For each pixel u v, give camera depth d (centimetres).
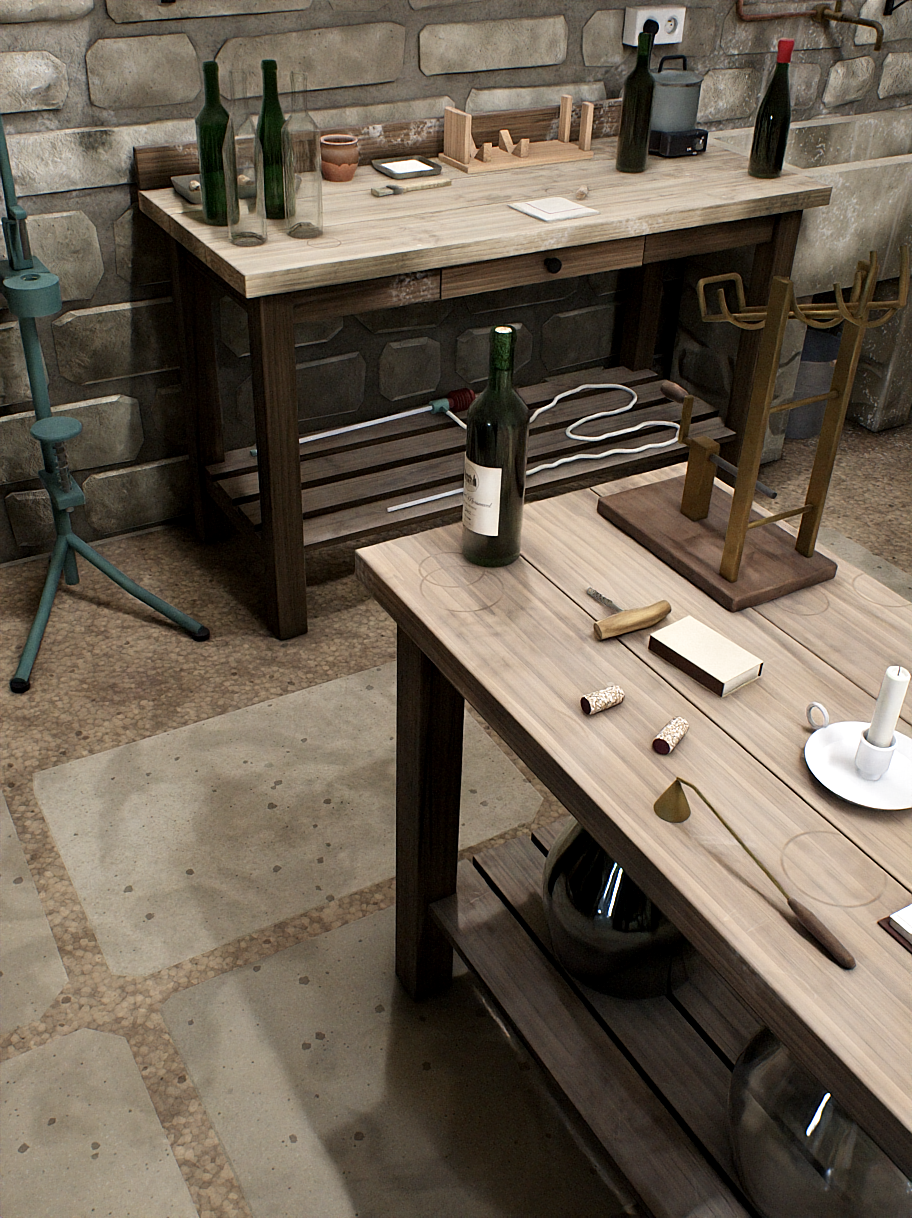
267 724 249.1
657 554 154.4
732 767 121.7
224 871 215.3
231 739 244.9
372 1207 165.2
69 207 263.0
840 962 101.0
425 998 193.9
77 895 209.8
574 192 272.8
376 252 233.3
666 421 323.7
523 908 181.3
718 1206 143.9
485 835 224.6
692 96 295.2
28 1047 184.5
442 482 293.9
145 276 277.6
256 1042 186.2
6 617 278.1
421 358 327.5
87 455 292.3
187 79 260.6
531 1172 170.0
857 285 131.6
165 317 285.0
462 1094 179.9
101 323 278.0
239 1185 167.4
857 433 372.6
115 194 266.6
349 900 210.7
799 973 100.6
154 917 206.1
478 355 336.4
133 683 259.3
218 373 301.0
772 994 99.6
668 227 264.8
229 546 306.7
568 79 309.3
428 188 271.1
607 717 127.6
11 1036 186.1
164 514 312.3
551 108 303.7
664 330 369.6
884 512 331.6
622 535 159.0
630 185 278.7
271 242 236.5
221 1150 171.6
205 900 209.6
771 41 334.0
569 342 350.7
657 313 344.2
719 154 305.3
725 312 137.4
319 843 221.6
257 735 246.2
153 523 313.1
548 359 350.4
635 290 340.0
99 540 307.5
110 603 284.0
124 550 303.6
